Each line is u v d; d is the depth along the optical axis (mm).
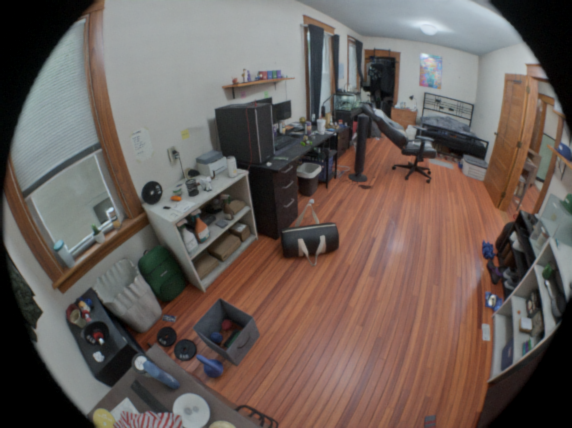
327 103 3904
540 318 689
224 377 1125
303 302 1594
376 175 3224
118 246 1338
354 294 1622
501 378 723
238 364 1195
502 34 1307
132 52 989
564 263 546
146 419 342
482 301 1366
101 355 714
